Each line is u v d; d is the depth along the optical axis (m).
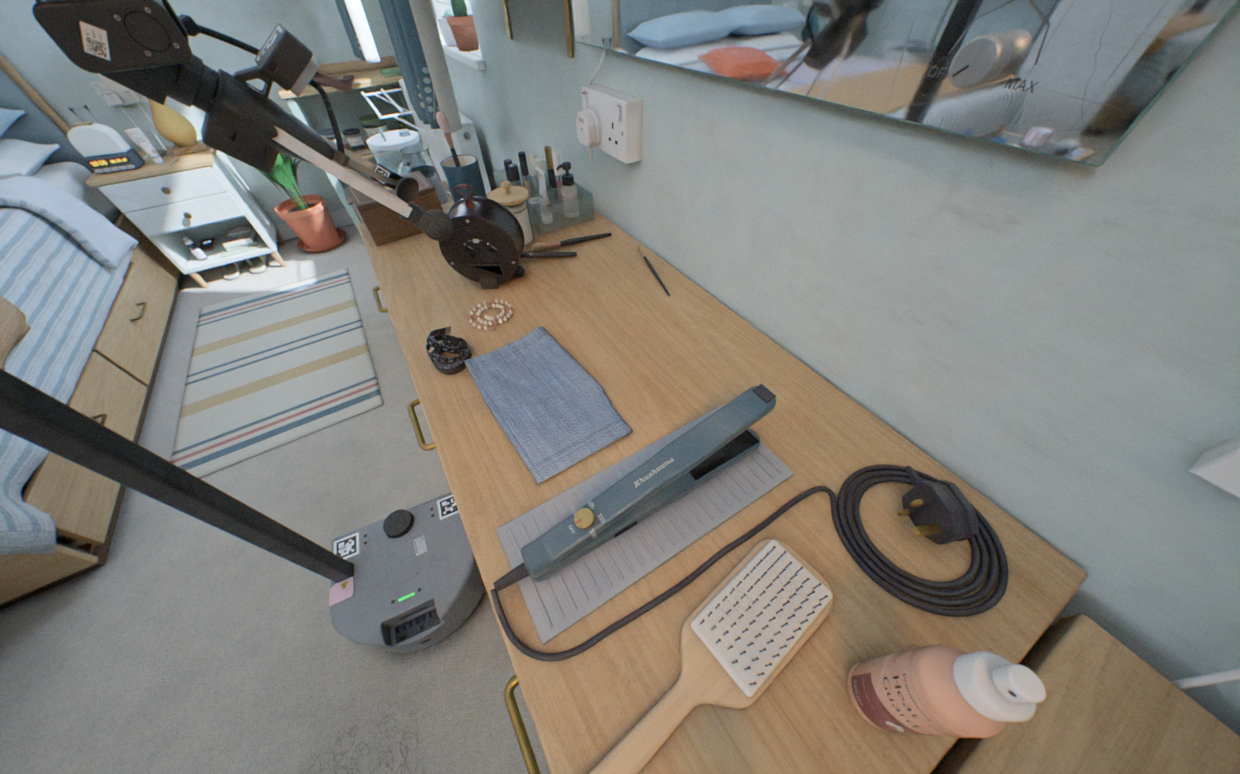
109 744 0.857
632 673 0.302
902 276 0.385
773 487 0.400
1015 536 0.363
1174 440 0.276
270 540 0.721
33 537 0.902
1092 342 0.290
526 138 1.056
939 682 0.210
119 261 1.588
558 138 0.895
